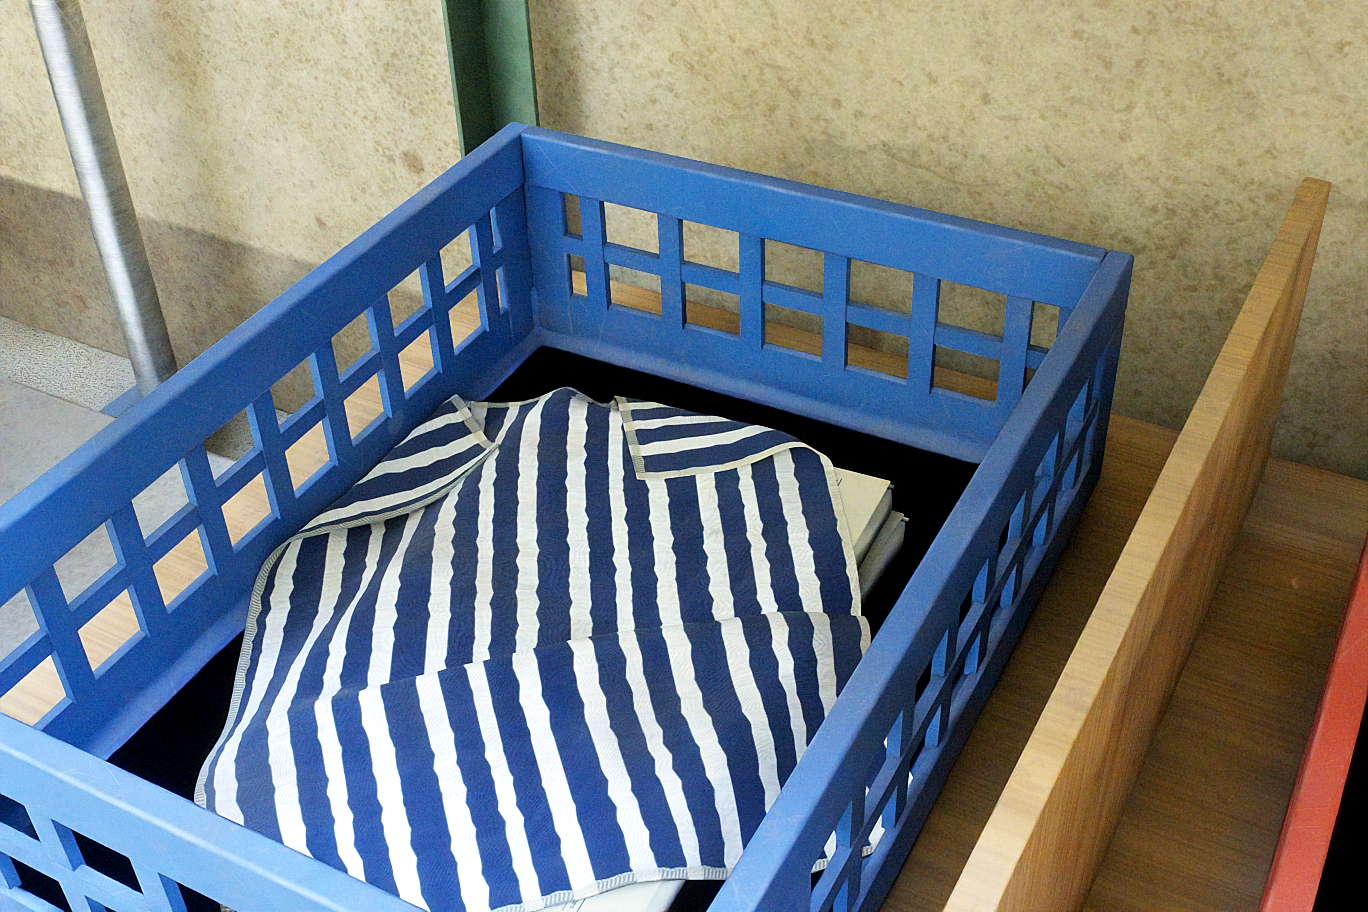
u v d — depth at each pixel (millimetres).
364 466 782
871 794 537
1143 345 848
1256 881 598
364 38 1001
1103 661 466
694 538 712
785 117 879
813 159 886
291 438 722
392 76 1007
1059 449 668
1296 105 735
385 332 764
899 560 734
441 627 671
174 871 474
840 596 681
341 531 762
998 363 901
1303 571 736
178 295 1251
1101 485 792
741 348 834
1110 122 786
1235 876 600
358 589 718
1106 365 706
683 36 882
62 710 634
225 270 1204
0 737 489
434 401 823
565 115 956
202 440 658
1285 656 693
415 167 1042
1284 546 751
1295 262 642
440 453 796
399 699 620
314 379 730
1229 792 633
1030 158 819
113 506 620
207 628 704
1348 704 482
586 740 616
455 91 900
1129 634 484
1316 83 725
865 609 709
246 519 793
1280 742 653
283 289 1182
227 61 1074
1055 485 676
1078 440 698
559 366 871
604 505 733
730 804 596
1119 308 698
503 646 661
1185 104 762
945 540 550
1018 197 835
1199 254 802
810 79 858
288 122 1078
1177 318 829
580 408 792
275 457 713
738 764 608
